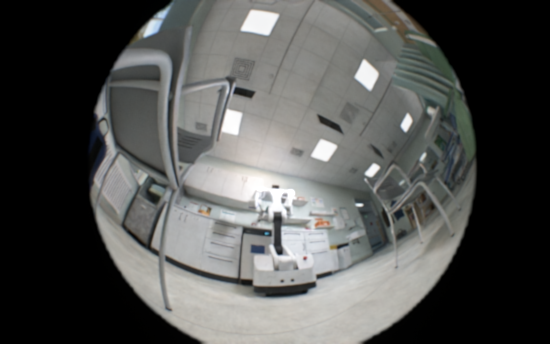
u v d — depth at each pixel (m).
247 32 1.243
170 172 0.216
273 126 2.629
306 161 3.337
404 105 2.066
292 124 2.619
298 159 3.280
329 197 3.558
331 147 3.053
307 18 1.052
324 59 1.673
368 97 2.126
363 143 3.000
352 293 0.304
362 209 6.122
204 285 0.477
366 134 2.804
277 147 2.996
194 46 1.163
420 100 1.702
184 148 0.435
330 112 2.438
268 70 1.835
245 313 0.205
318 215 2.818
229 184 2.251
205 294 0.300
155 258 0.462
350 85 1.994
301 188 3.428
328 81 1.982
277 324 0.136
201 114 2.252
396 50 0.892
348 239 2.529
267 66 1.779
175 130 0.179
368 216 6.369
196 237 1.118
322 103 2.306
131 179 0.795
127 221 0.485
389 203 3.542
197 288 0.345
